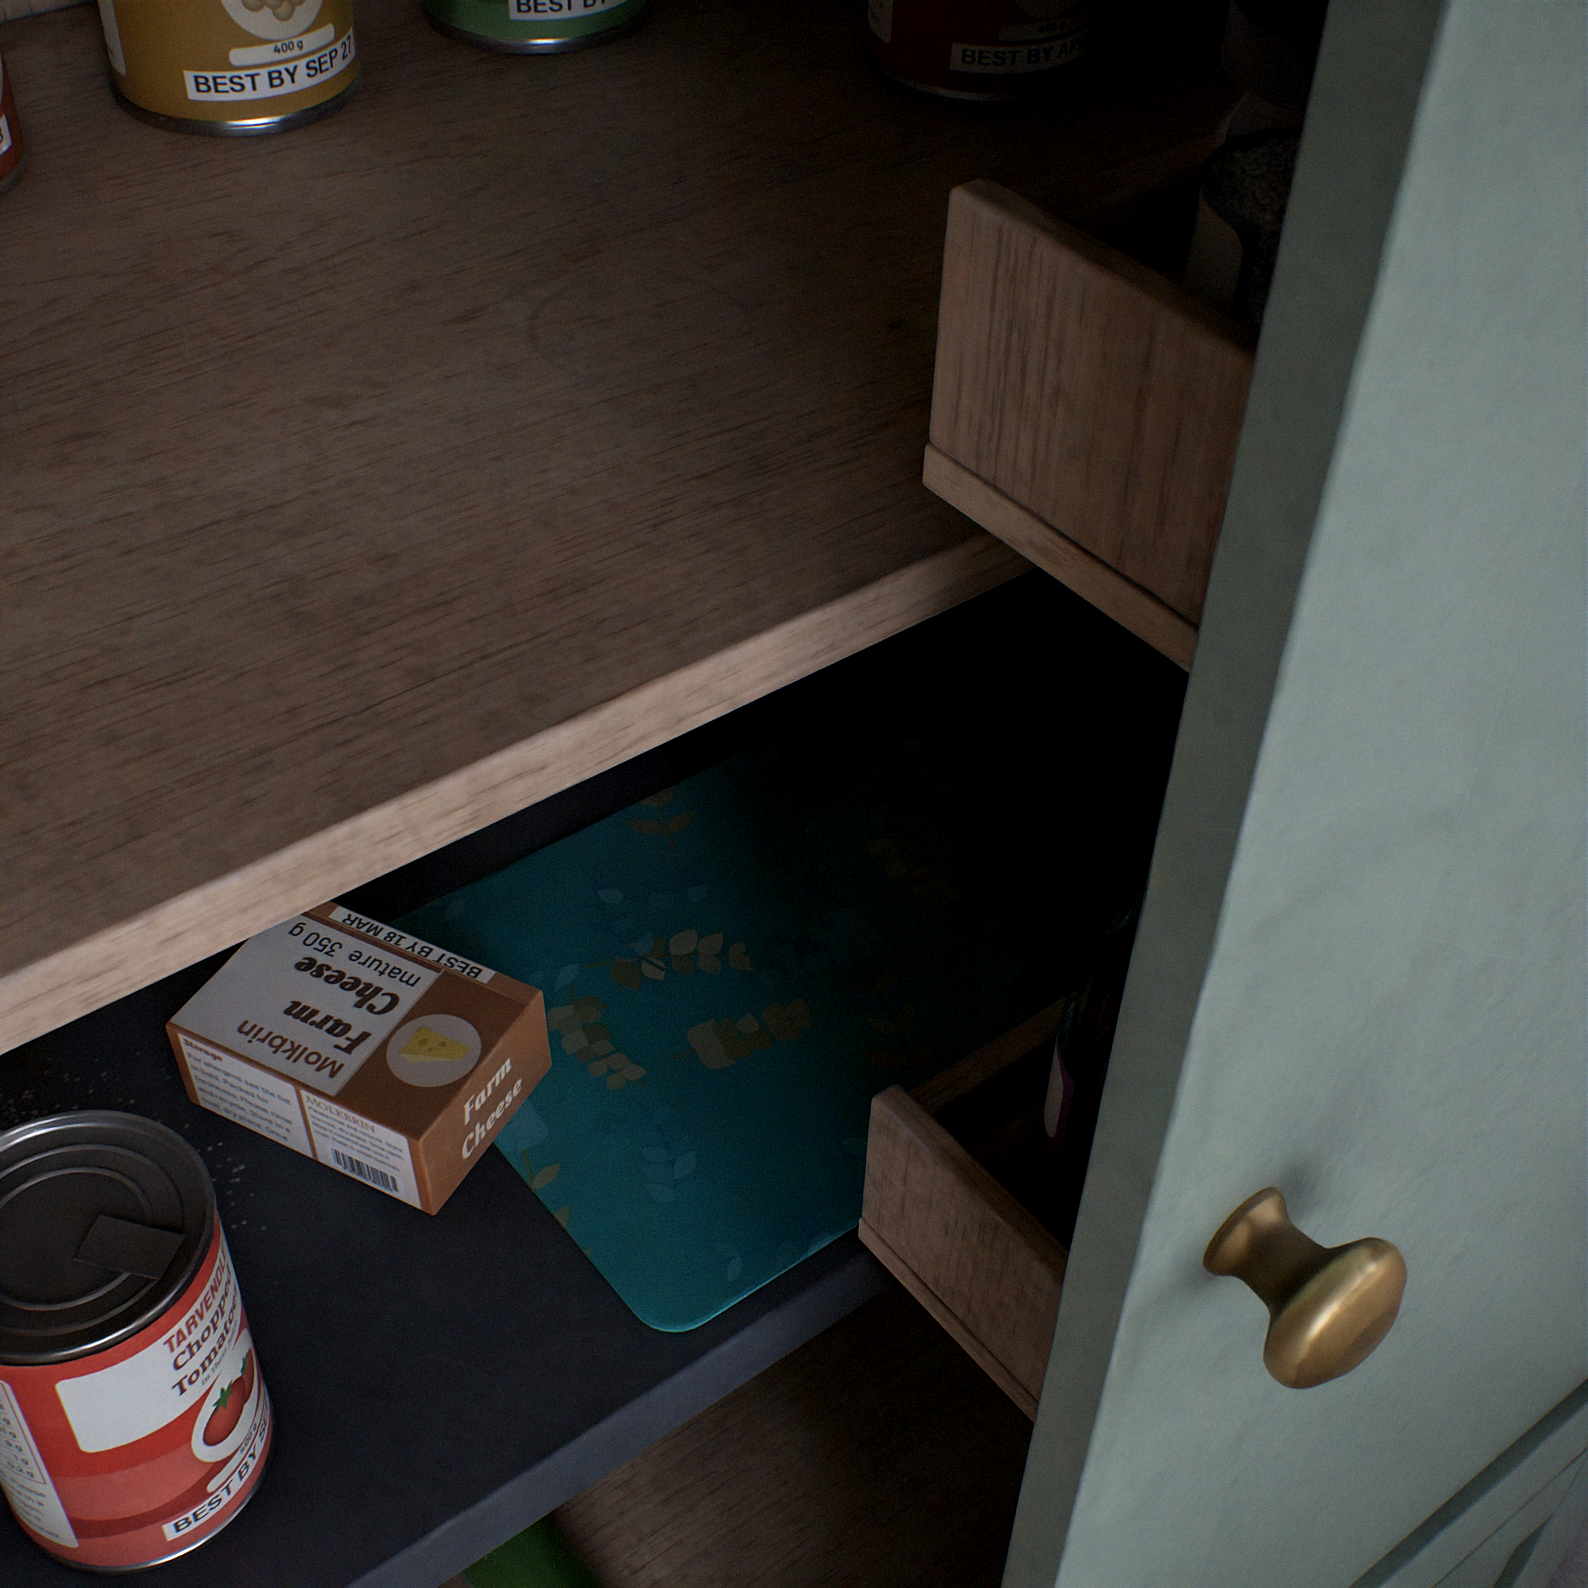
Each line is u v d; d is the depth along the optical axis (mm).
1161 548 365
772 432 502
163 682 424
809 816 794
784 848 780
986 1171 532
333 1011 661
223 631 437
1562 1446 869
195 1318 517
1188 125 639
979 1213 526
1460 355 288
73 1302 503
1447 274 273
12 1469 533
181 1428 533
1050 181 607
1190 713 330
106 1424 514
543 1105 685
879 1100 548
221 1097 670
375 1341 620
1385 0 246
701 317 541
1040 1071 584
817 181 602
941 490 410
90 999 378
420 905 755
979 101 640
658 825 787
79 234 563
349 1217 652
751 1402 900
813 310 546
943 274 382
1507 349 295
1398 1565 795
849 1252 649
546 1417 603
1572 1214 670
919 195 597
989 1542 856
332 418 500
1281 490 293
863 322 542
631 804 799
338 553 459
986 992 730
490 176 597
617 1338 623
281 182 590
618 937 743
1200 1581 632
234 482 478
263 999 664
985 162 615
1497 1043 511
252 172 594
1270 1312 427
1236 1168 418
